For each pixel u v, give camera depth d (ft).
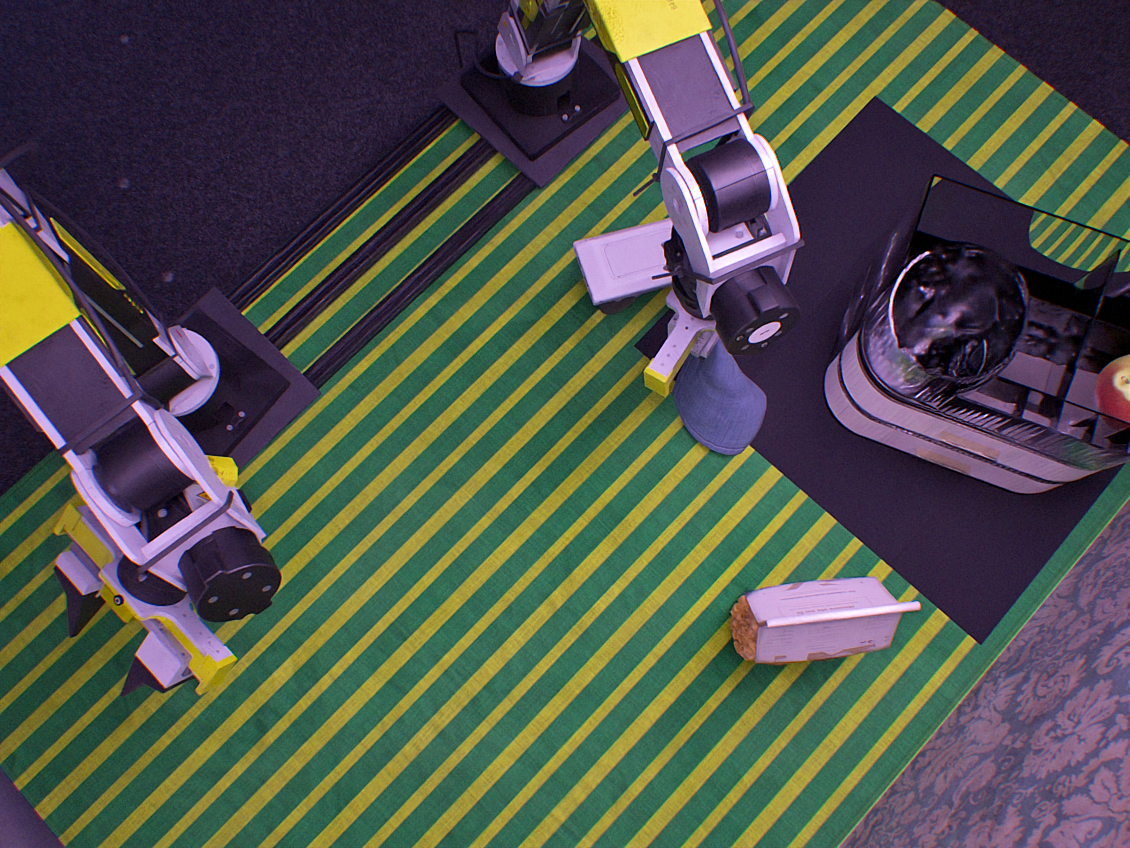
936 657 3.127
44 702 3.139
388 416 3.374
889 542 3.227
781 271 2.227
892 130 3.632
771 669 3.127
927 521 3.243
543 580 3.215
